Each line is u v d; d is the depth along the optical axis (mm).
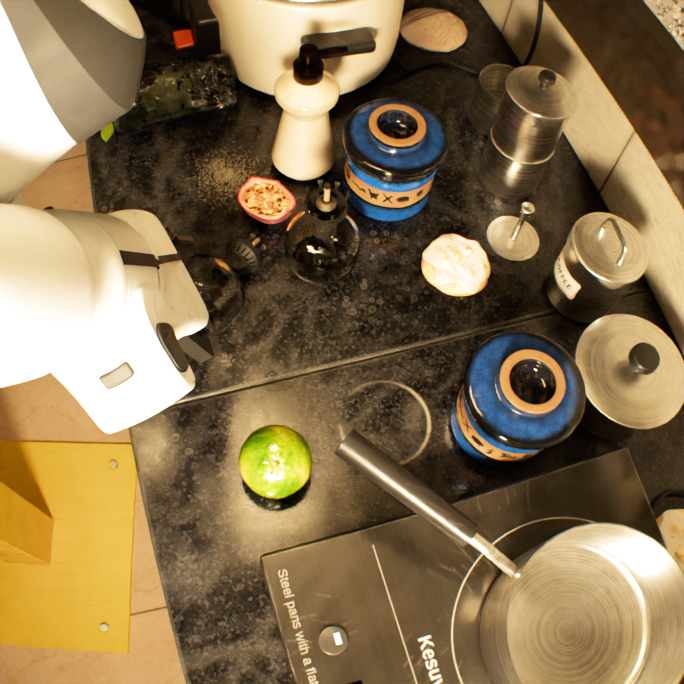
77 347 335
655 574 527
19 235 282
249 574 613
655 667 505
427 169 707
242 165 811
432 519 496
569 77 818
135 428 665
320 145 757
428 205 802
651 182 721
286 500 645
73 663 1302
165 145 819
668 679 470
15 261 271
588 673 527
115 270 360
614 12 404
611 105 752
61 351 318
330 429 678
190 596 601
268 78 806
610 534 530
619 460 615
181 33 831
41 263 288
